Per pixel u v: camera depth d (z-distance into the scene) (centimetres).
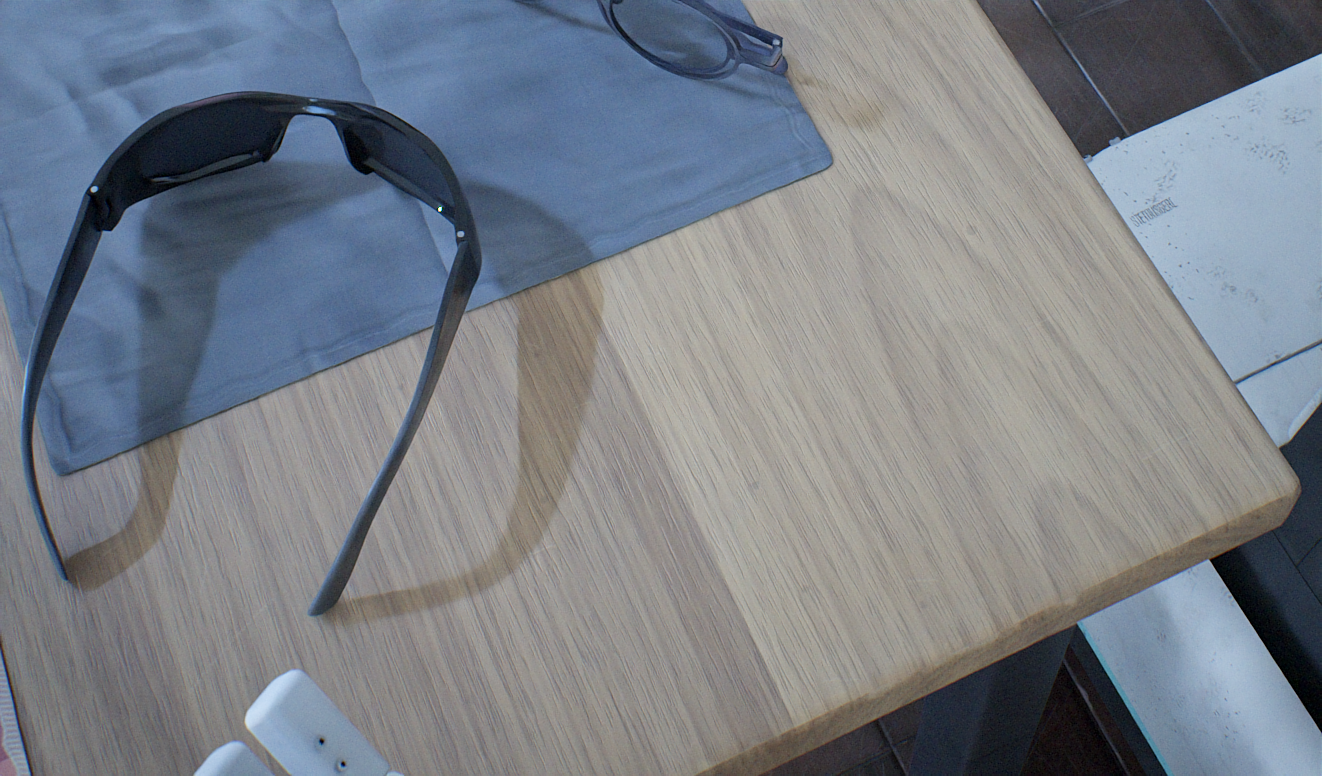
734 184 63.8
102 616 55.7
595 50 67.0
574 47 67.1
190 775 53.0
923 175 64.0
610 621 55.4
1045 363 60.0
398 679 54.5
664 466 58.1
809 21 67.7
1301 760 90.3
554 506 57.4
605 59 66.8
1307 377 99.8
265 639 55.2
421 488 57.8
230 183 64.0
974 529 56.9
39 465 58.4
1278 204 107.5
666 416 59.1
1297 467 93.5
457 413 59.2
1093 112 156.5
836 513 57.2
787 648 54.9
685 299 61.4
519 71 66.5
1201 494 57.4
